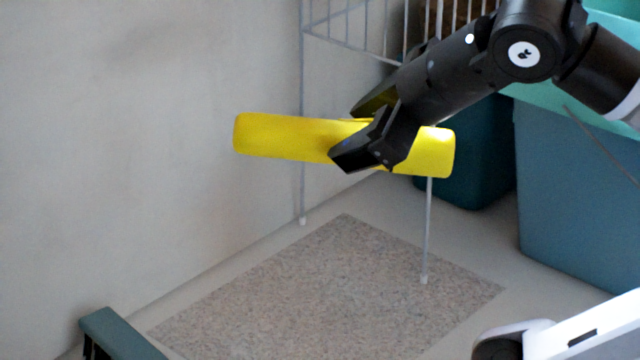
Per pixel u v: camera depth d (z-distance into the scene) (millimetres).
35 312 1248
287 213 1539
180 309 1375
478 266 1455
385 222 1546
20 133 1147
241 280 1426
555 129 1340
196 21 1282
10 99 1124
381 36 1563
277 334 1331
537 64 857
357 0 1494
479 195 1553
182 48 1280
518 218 1457
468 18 1289
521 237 1464
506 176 1584
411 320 1355
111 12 1183
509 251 1485
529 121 1362
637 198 1305
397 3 1565
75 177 1224
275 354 1300
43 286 1244
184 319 1356
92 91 1201
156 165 1313
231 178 1424
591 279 1410
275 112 1445
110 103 1226
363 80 1567
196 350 1306
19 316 1232
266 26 1375
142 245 1342
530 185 1408
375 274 1438
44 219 1211
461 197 1564
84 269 1282
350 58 1526
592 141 1311
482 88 904
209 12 1293
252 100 1403
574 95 882
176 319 1356
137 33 1221
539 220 1425
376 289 1410
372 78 1581
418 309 1374
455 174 1552
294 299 1391
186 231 1393
